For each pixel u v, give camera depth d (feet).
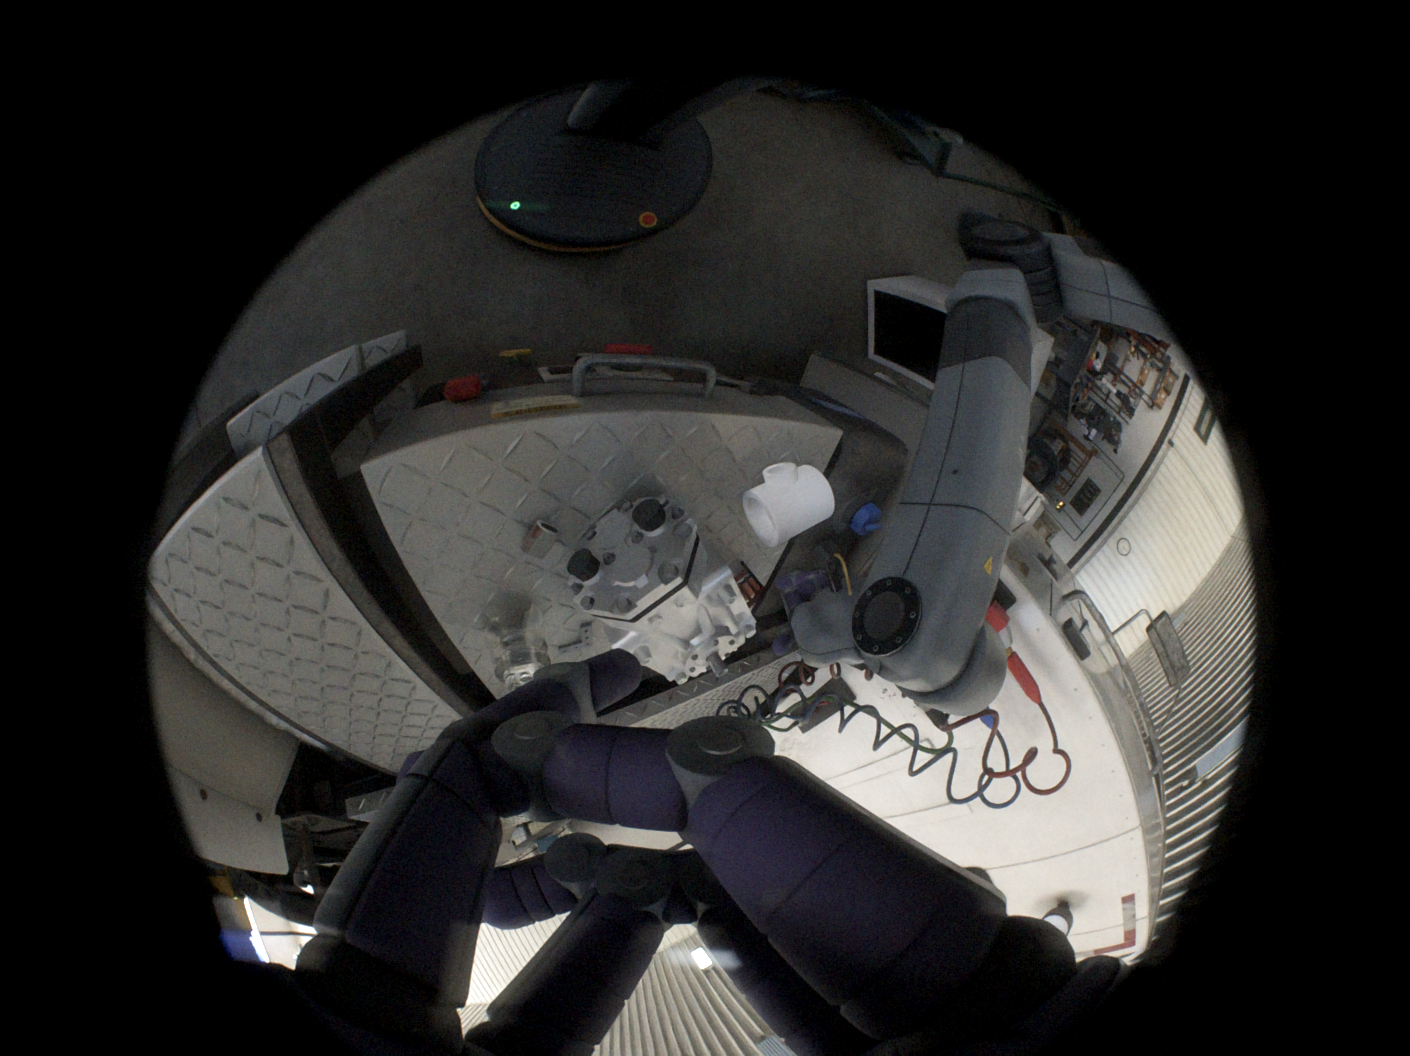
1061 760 1.271
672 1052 6.413
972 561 0.410
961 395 0.420
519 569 1.081
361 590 0.619
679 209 1.137
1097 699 1.029
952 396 0.442
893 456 1.705
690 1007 10.753
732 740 0.185
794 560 2.190
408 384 1.095
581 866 0.221
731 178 1.124
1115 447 6.662
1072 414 4.637
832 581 0.947
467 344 1.844
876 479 1.827
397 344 0.843
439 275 1.061
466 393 0.682
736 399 1.180
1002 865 1.651
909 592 0.476
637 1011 11.169
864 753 3.239
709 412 0.959
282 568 0.362
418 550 0.767
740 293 2.616
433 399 0.868
